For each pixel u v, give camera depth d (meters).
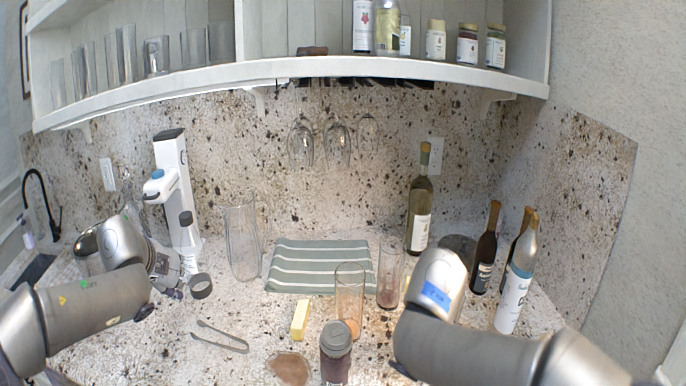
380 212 1.023
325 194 0.982
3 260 1.075
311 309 0.717
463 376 0.209
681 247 0.208
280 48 0.817
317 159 0.937
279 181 0.952
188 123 0.853
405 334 0.298
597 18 0.416
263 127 0.885
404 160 0.962
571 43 0.538
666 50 0.208
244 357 0.585
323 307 0.723
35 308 0.152
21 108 0.696
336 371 0.493
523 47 0.727
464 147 0.962
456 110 0.913
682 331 0.166
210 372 0.540
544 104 0.683
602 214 0.469
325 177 0.961
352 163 0.952
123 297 0.298
